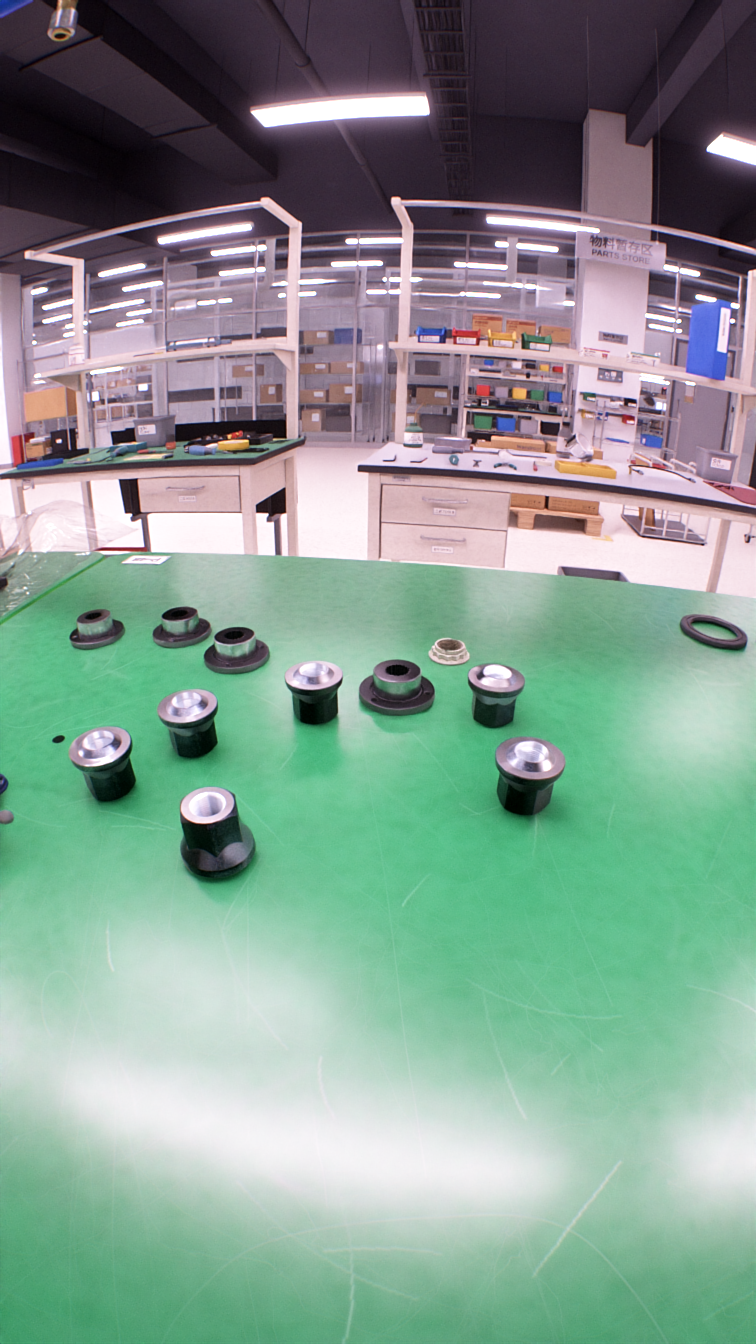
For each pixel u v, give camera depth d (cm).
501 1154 16.9
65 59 236.2
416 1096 19.4
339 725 44.1
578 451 210.3
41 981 21.7
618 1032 21.9
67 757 37.9
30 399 770.3
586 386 703.7
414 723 44.8
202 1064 19.8
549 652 56.7
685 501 168.6
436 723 44.9
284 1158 16.4
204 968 24.4
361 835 33.7
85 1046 19.3
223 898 28.5
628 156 537.4
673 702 48.7
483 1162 16.7
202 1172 15.3
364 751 41.3
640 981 24.3
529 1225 14.1
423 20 205.0
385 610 64.5
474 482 177.6
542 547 379.3
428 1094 19.5
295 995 23.6
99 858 29.8
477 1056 21.2
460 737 43.3
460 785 38.3
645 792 37.7
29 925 24.6
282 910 28.2
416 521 186.1
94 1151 15.0
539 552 368.0
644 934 27.0
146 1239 12.2
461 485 178.5
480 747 42.2
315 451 793.1
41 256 167.8
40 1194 12.5
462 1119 18.4
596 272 627.1
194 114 399.4
